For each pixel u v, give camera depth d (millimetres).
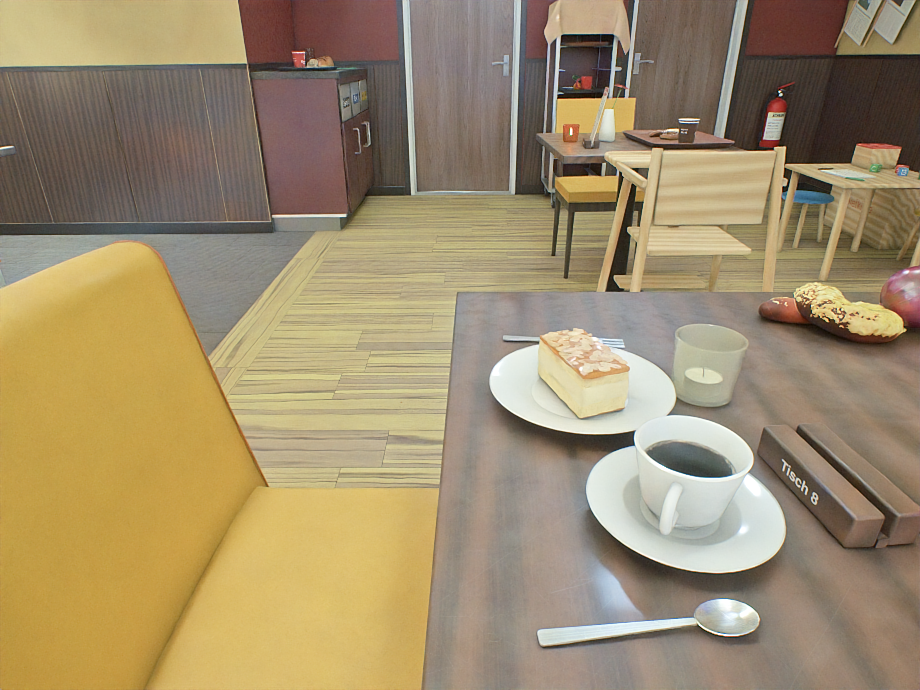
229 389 2148
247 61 3613
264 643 686
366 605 732
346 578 770
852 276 3147
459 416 599
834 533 441
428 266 3381
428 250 3661
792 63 4630
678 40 4673
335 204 4007
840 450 491
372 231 4077
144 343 749
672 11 4586
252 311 2809
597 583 408
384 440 1850
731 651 360
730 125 4836
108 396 678
